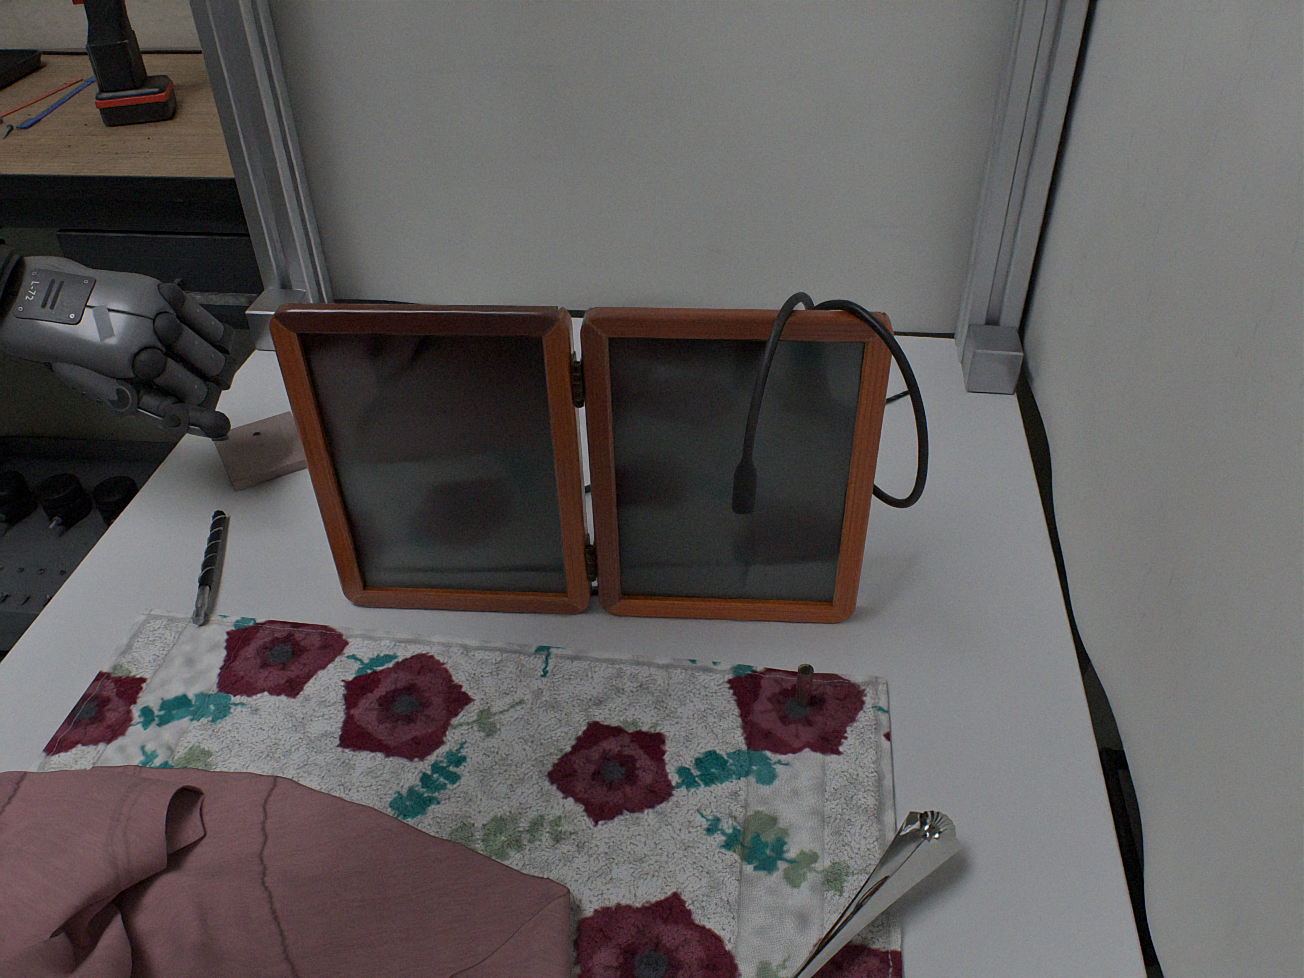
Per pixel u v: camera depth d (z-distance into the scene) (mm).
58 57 1495
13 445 2021
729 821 491
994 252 747
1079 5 638
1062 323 705
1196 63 470
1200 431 448
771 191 796
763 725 535
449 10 739
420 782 511
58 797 493
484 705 548
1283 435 373
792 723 535
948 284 817
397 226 857
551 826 491
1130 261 548
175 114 1275
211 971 414
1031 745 526
